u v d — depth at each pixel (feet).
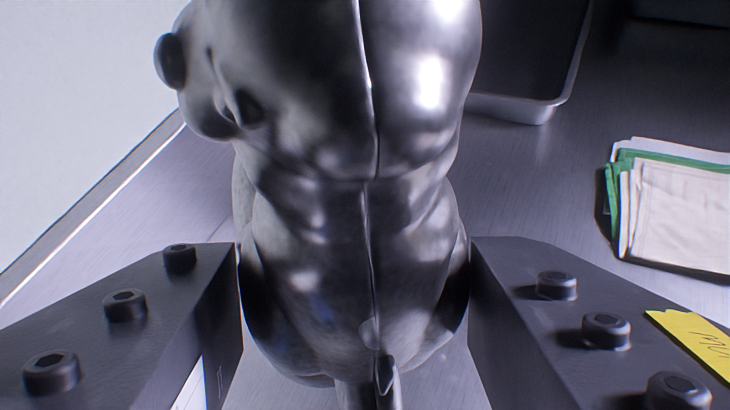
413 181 0.256
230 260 0.361
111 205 1.309
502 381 0.302
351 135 0.183
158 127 1.507
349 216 0.255
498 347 0.309
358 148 0.185
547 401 0.229
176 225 1.552
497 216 1.712
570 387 0.209
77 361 0.218
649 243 1.563
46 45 1.145
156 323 0.263
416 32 0.187
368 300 0.279
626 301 0.281
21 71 1.108
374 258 0.269
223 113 0.213
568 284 0.281
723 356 0.228
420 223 0.276
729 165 1.735
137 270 0.330
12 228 1.171
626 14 2.537
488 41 2.420
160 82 1.475
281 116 0.197
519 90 2.149
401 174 0.206
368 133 0.182
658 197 1.648
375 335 0.281
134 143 1.439
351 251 0.267
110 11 1.273
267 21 0.185
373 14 0.182
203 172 1.610
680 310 0.271
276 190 0.256
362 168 0.194
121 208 1.341
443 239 0.287
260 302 0.333
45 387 0.208
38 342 0.249
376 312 0.285
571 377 0.215
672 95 2.088
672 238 1.560
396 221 0.264
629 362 0.226
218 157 1.661
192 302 0.285
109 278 0.319
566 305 0.276
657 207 1.619
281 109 0.195
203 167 1.605
